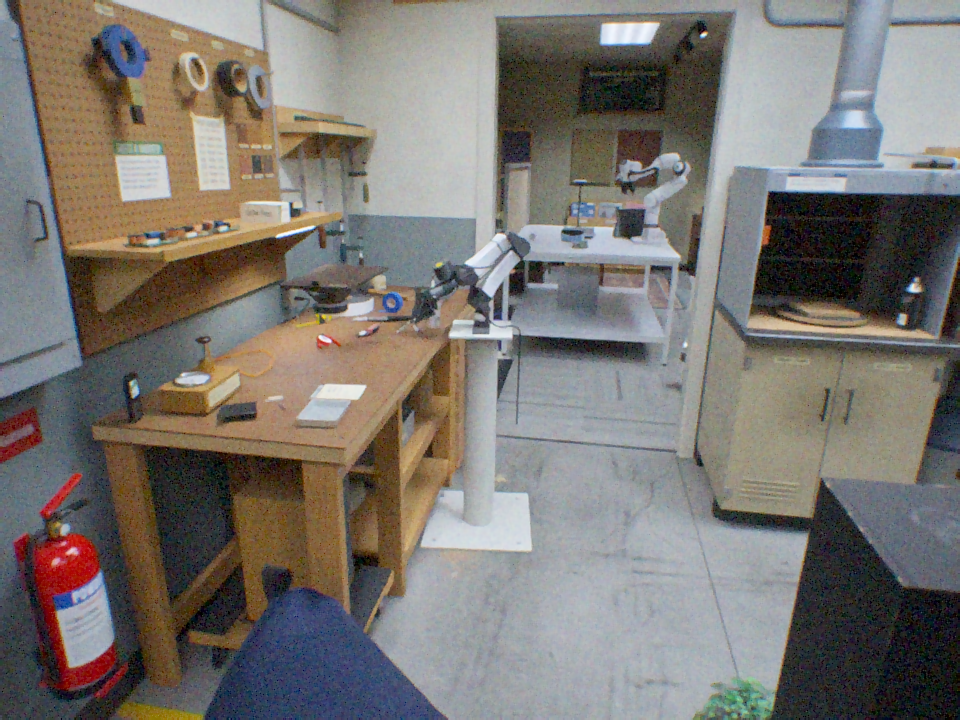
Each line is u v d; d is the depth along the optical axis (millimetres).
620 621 2151
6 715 1438
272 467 1953
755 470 2591
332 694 1358
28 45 1347
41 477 1489
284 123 2443
